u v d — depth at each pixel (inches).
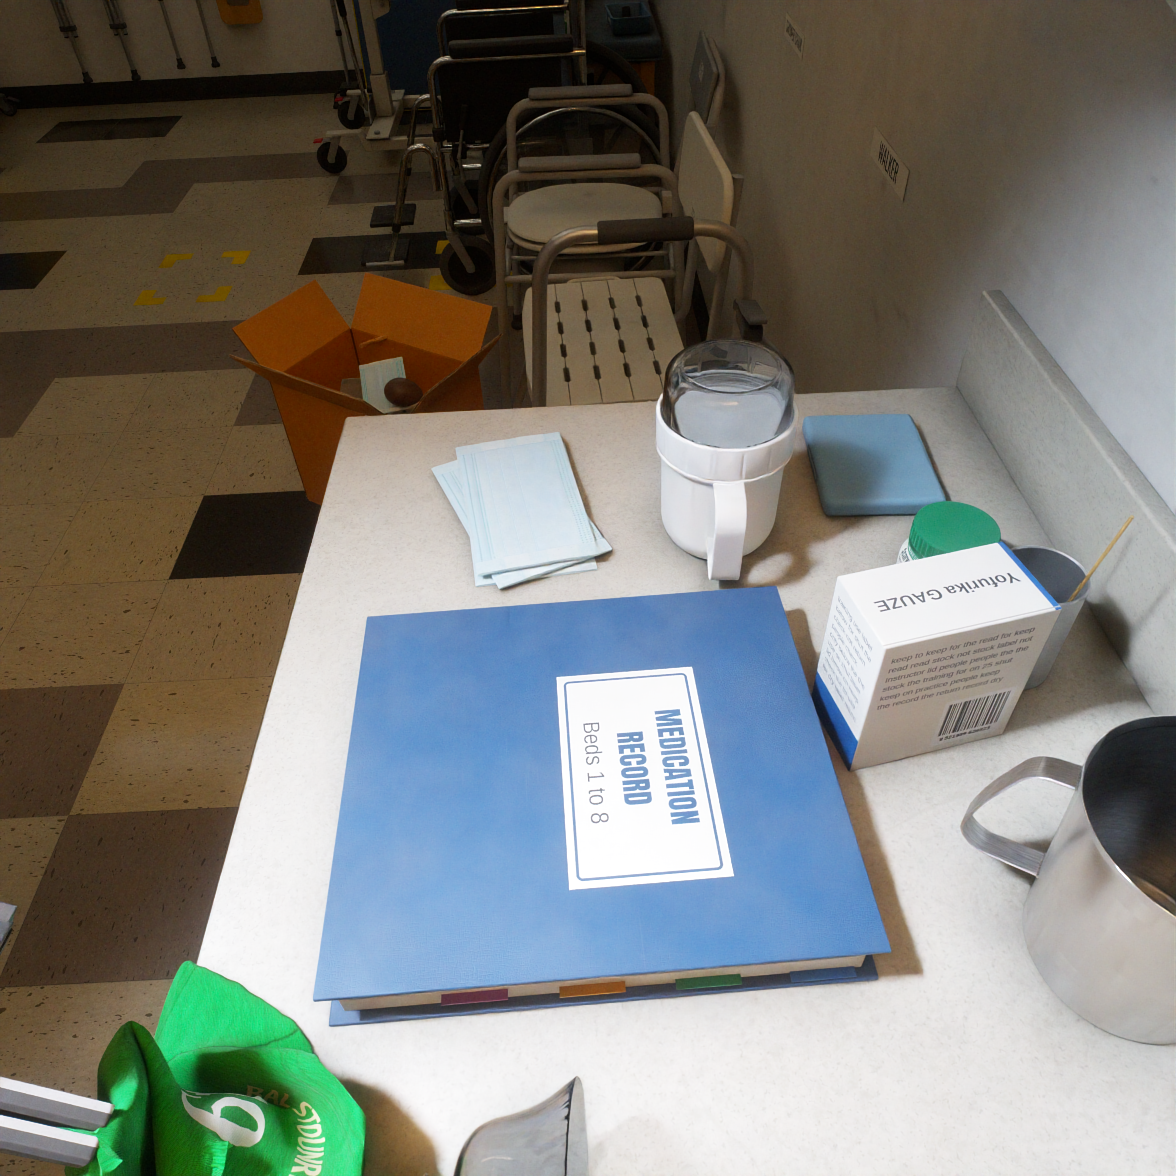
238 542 84.46
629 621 24.91
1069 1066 17.89
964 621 20.05
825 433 32.08
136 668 73.73
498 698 23.16
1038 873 19.14
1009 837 21.46
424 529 30.25
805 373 61.33
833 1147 17.05
